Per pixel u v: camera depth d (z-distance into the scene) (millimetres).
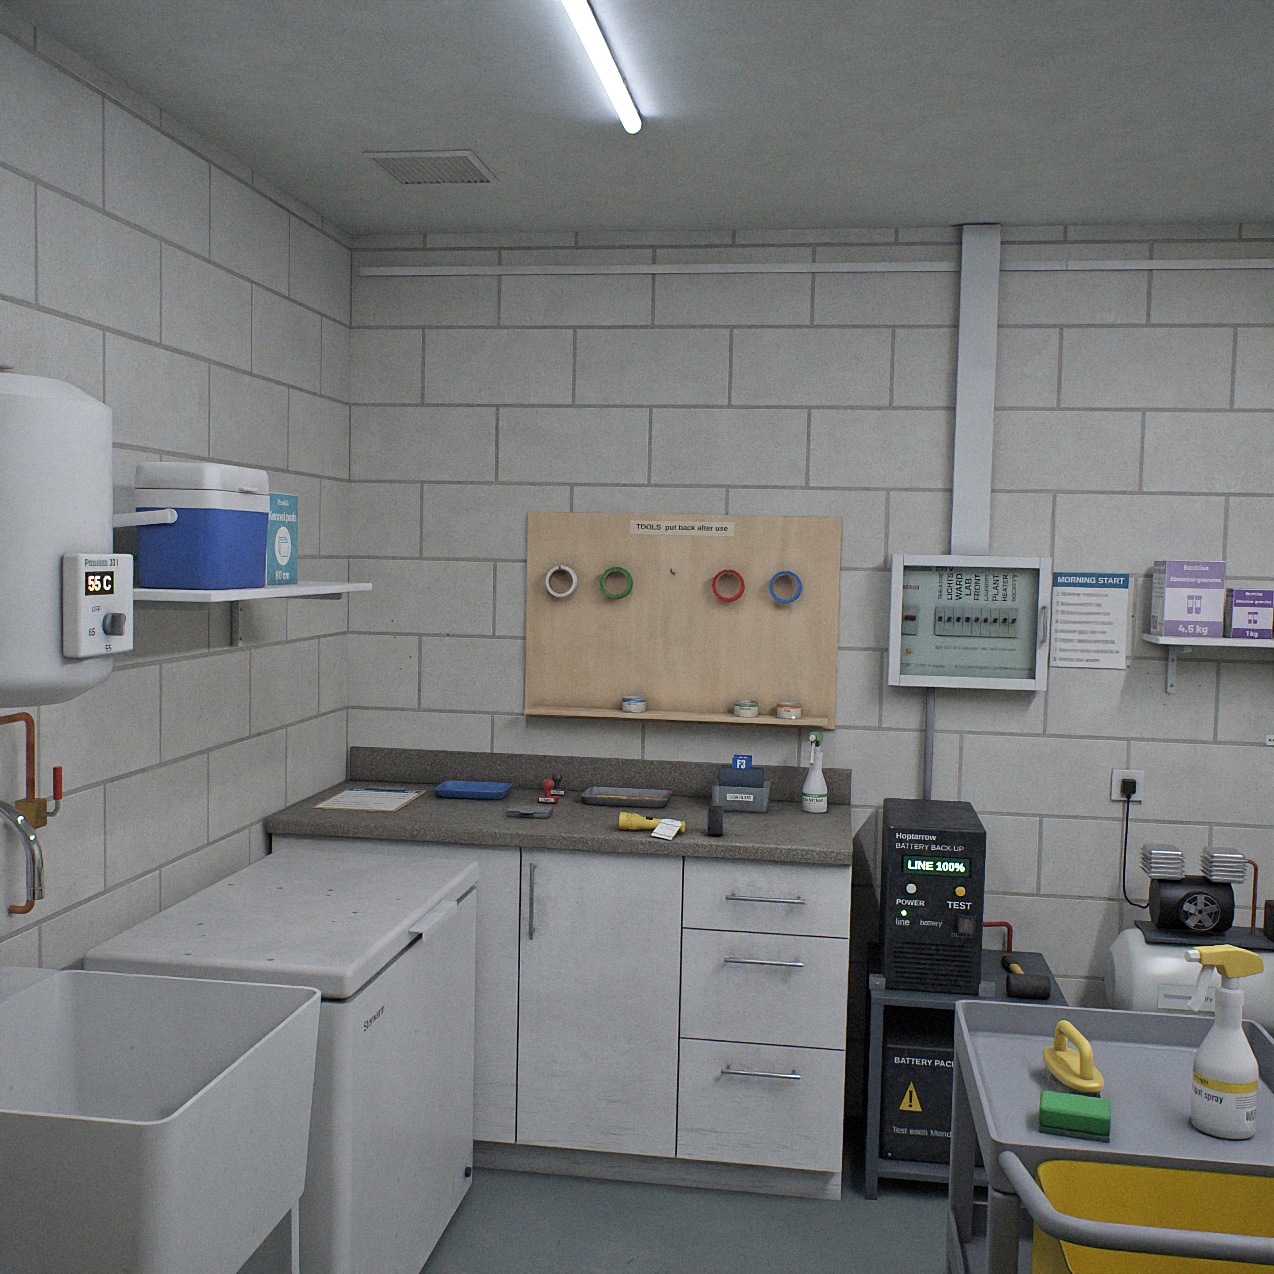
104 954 2487
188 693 3037
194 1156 1826
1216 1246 1262
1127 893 3726
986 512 3681
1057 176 3185
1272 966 3353
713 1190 3407
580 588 3890
